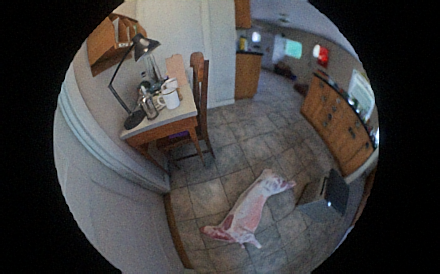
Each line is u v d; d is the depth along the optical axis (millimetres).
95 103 220
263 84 2361
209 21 660
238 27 859
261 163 1063
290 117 1517
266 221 675
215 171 1047
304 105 1376
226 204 831
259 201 671
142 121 477
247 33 3967
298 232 488
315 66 1724
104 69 223
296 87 2217
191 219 745
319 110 1071
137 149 563
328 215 307
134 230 294
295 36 1642
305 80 2475
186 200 863
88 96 159
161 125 481
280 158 1075
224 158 1136
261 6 710
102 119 284
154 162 735
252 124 1436
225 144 1250
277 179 744
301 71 2450
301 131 1309
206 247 556
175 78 597
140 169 552
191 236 630
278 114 1566
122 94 470
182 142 783
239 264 396
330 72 1222
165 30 606
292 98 1953
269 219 682
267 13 1023
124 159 416
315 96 1064
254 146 1207
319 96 980
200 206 827
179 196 886
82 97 117
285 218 647
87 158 184
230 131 1373
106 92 299
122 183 407
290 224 586
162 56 865
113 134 370
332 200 291
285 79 2852
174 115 478
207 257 477
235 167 1061
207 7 467
